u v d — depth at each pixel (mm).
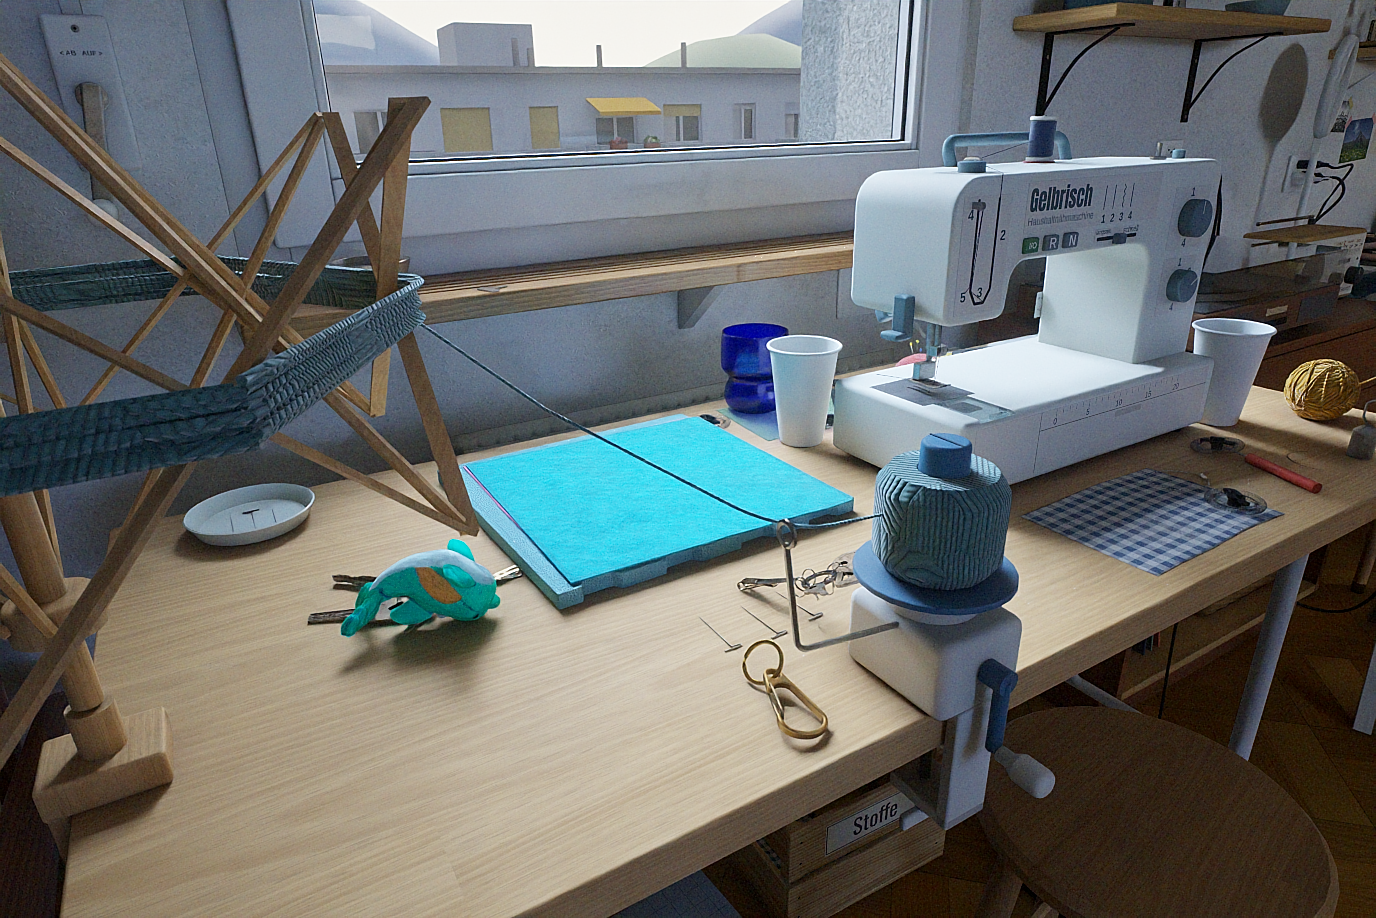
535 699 528
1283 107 1958
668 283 1091
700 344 1326
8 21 799
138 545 268
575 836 425
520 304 997
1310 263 1531
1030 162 858
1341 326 1457
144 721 483
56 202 861
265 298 545
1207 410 951
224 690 544
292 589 664
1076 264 926
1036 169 755
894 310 756
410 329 443
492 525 731
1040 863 735
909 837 1241
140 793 460
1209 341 923
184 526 735
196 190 920
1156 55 1669
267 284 539
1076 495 789
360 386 1077
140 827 437
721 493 771
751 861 1227
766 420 1011
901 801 1199
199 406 269
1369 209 2339
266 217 984
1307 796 1393
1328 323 1480
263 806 449
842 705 515
